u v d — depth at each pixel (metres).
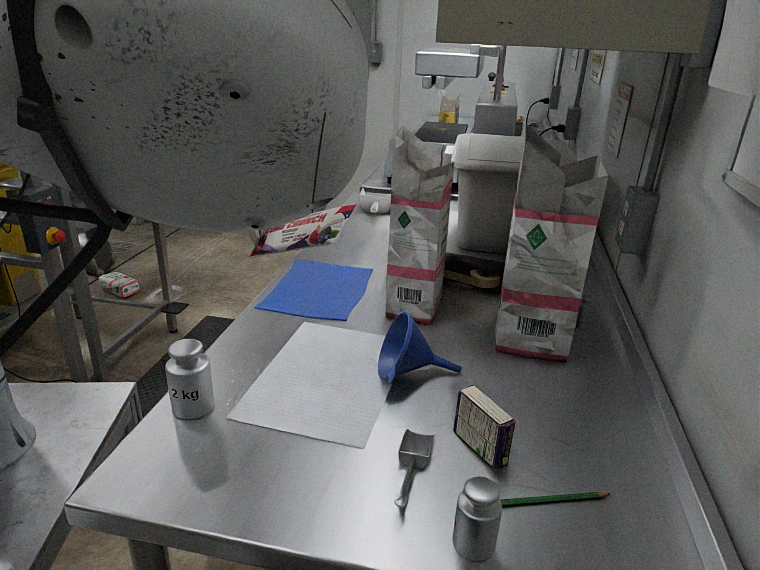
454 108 2.849
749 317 0.620
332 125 0.137
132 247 3.674
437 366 0.932
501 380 0.902
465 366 0.935
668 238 0.922
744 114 0.648
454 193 1.896
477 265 1.191
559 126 2.115
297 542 0.609
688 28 0.774
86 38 0.114
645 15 0.778
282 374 0.893
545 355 0.956
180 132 0.136
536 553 0.607
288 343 0.979
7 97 0.126
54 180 0.157
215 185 0.158
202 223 0.179
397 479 0.698
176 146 0.142
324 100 0.130
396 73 3.450
